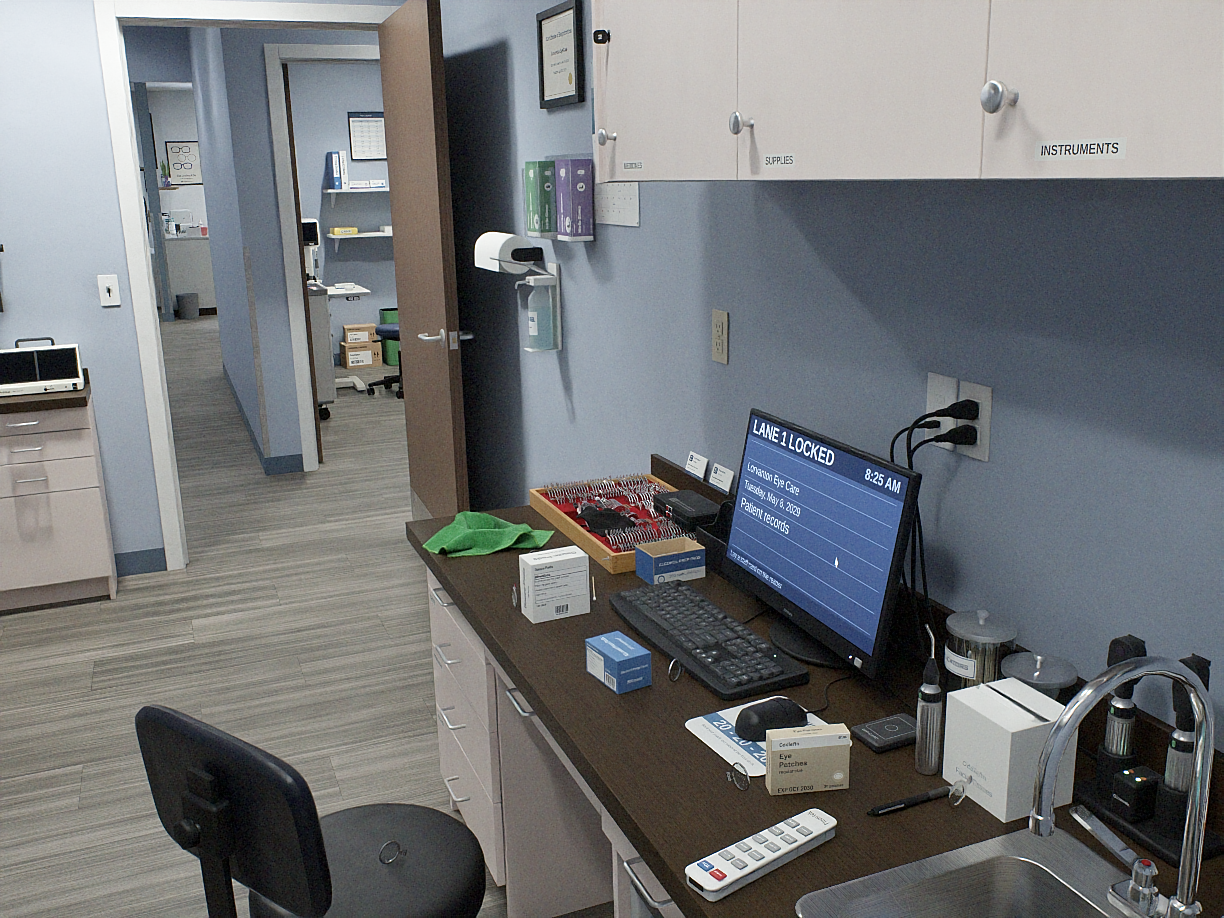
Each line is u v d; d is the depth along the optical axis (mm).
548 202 3229
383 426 7098
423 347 4203
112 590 4251
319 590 4295
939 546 1794
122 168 4165
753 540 1969
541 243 3461
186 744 1506
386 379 8116
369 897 1654
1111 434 1437
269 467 5978
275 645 3797
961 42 1138
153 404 4389
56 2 3983
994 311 1613
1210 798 1335
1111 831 1334
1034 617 1609
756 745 1547
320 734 3181
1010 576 1646
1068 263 1472
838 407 2020
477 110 3945
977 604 1723
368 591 4272
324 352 7207
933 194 1709
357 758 3044
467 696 2375
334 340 9429
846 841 1327
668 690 1724
